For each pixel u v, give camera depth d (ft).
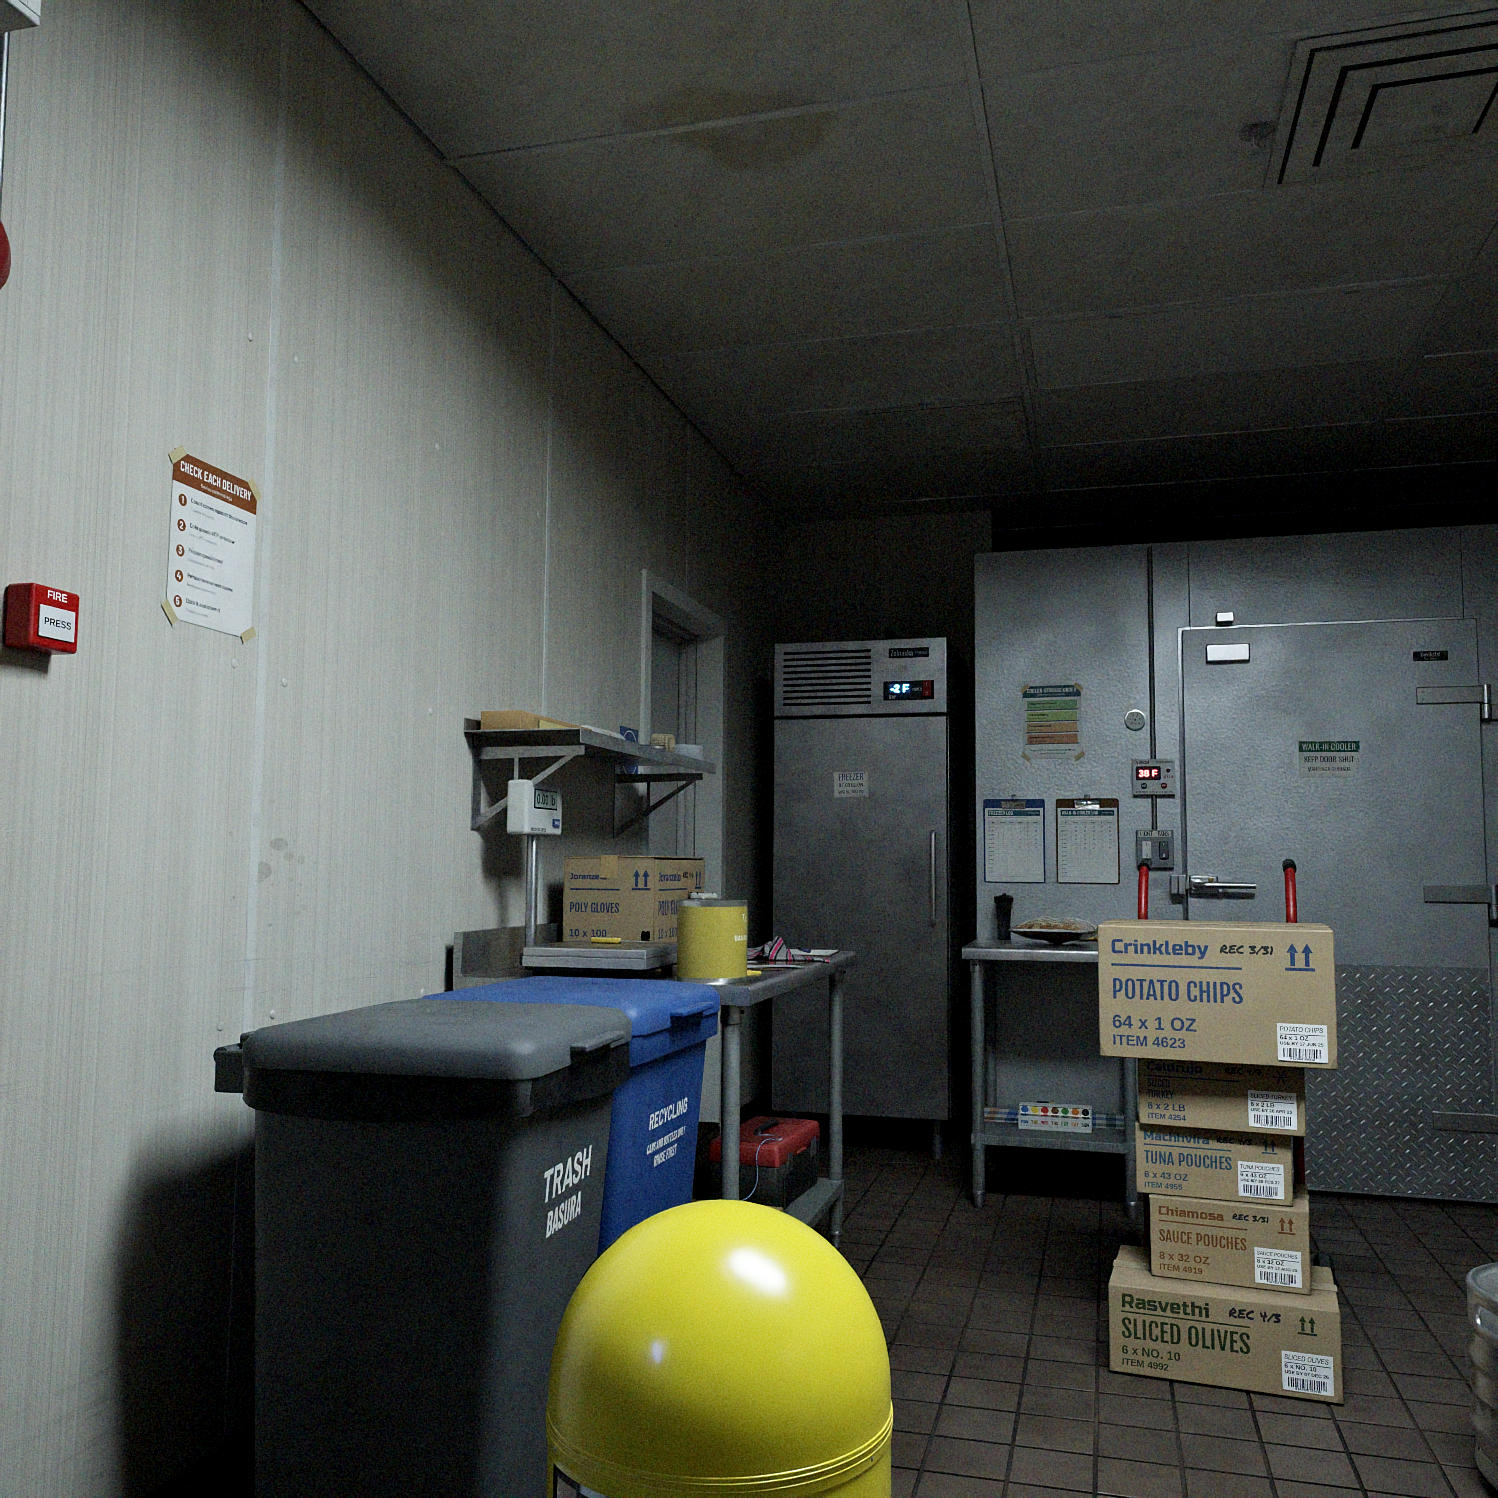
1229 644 15.537
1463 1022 14.650
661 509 14.725
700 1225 4.576
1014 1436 8.557
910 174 10.100
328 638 8.374
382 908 8.948
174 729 6.983
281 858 7.866
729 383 14.478
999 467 17.441
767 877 19.068
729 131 9.530
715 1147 11.594
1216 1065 9.762
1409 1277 11.955
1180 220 10.793
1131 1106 13.851
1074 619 16.287
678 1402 4.131
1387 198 10.435
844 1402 4.269
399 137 9.331
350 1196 6.232
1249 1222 9.601
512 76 8.895
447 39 8.507
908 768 16.745
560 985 8.436
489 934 10.113
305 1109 6.240
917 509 19.511
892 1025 16.527
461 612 10.107
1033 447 16.554
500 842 10.697
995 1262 12.256
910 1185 15.176
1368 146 9.513
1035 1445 8.398
